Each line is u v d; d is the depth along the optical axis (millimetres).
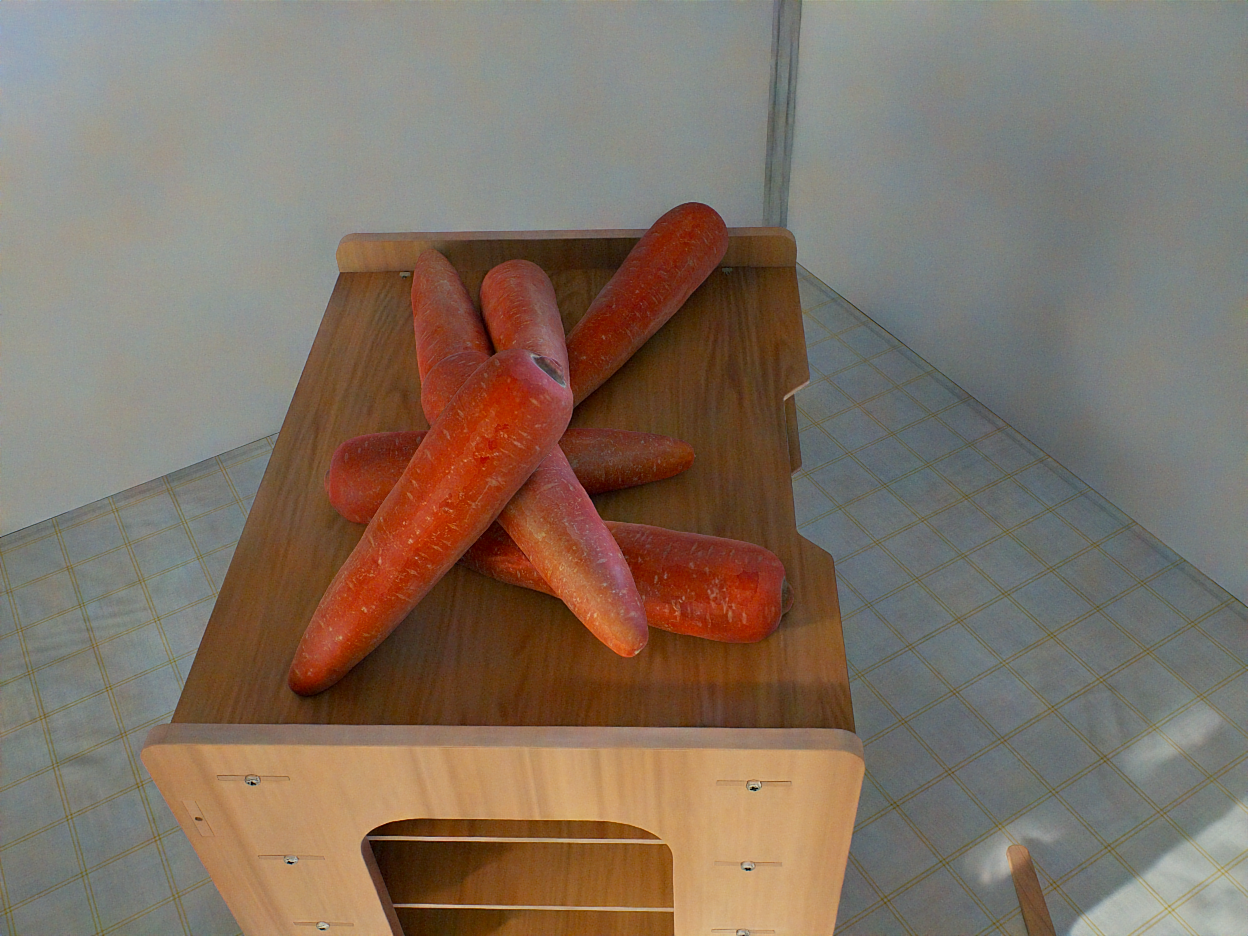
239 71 888
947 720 844
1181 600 916
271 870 466
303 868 464
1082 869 757
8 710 883
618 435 502
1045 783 804
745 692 435
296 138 943
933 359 1134
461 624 464
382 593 415
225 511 1031
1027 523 982
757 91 1162
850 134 1113
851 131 1110
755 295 620
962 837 777
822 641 451
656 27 1057
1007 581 937
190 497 1046
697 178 1189
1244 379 830
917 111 1020
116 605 956
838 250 1203
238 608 475
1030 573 942
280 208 972
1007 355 1039
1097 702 850
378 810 430
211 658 456
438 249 639
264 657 456
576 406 559
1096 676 867
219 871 468
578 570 409
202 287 977
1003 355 1043
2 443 967
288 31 889
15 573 987
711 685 438
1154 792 795
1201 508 910
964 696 858
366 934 503
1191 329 854
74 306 930
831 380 1130
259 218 967
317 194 982
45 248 891
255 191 952
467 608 470
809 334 1185
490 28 974
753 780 406
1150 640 889
